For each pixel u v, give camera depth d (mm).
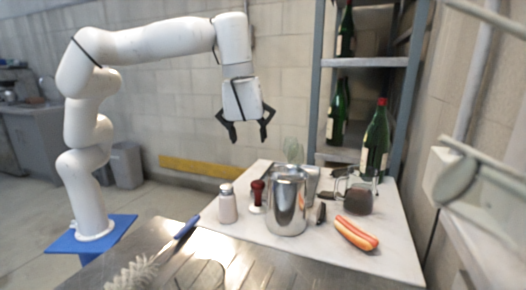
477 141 427
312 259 506
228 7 1952
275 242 600
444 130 590
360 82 1742
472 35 494
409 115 986
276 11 1819
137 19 2331
